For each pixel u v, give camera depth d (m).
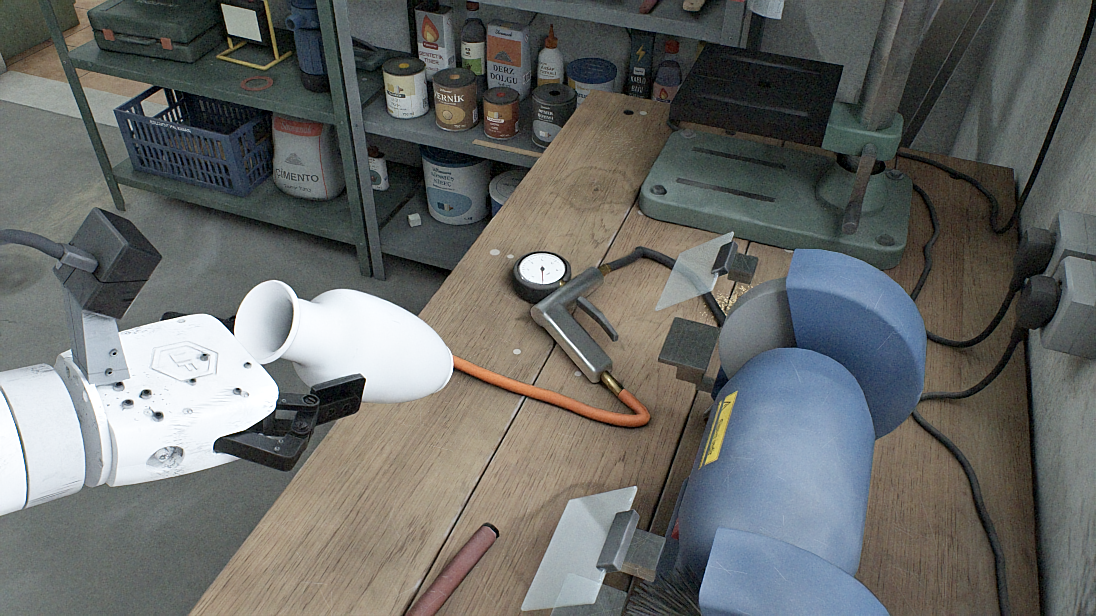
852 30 1.921
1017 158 1.264
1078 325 0.733
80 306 0.429
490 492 0.777
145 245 0.441
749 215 1.066
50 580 1.673
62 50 2.295
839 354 0.682
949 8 1.297
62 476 0.453
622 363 0.908
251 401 0.508
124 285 0.436
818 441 0.575
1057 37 1.220
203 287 2.362
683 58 2.105
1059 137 1.062
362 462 0.800
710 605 0.453
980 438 0.837
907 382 0.675
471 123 2.047
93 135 2.465
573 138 1.269
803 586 0.457
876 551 0.737
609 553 0.482
